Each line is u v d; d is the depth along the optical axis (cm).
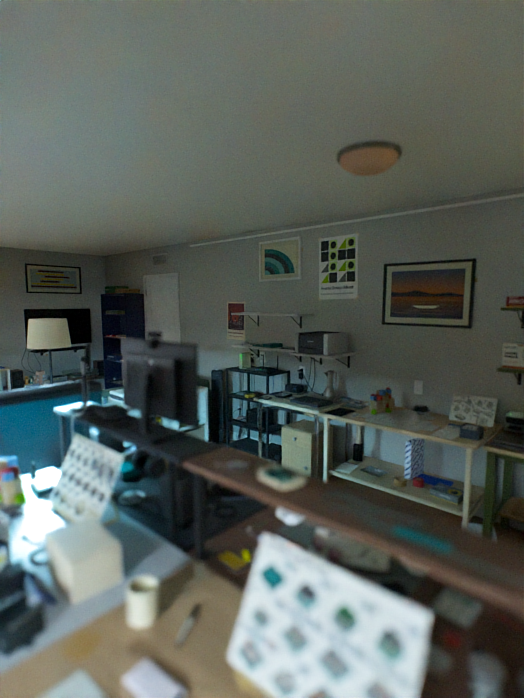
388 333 357.8
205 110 170.0
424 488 310.7
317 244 399.2
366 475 334.4
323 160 229.8
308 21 116.6
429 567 87.3
